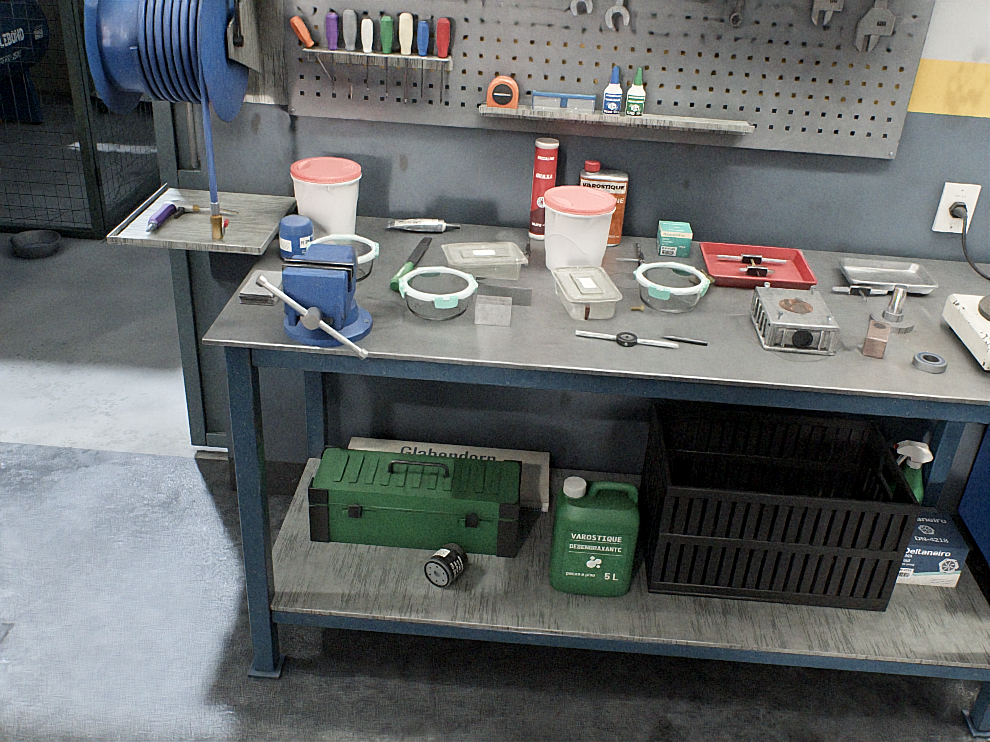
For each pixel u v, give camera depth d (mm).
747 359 1847
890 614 2249
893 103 2213
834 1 2061
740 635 2162
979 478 2588
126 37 1926
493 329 1896
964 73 2171
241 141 2344
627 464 2739
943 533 2335
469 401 2667
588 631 2146
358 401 2688
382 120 2285
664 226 2281
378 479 2329
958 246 2370
